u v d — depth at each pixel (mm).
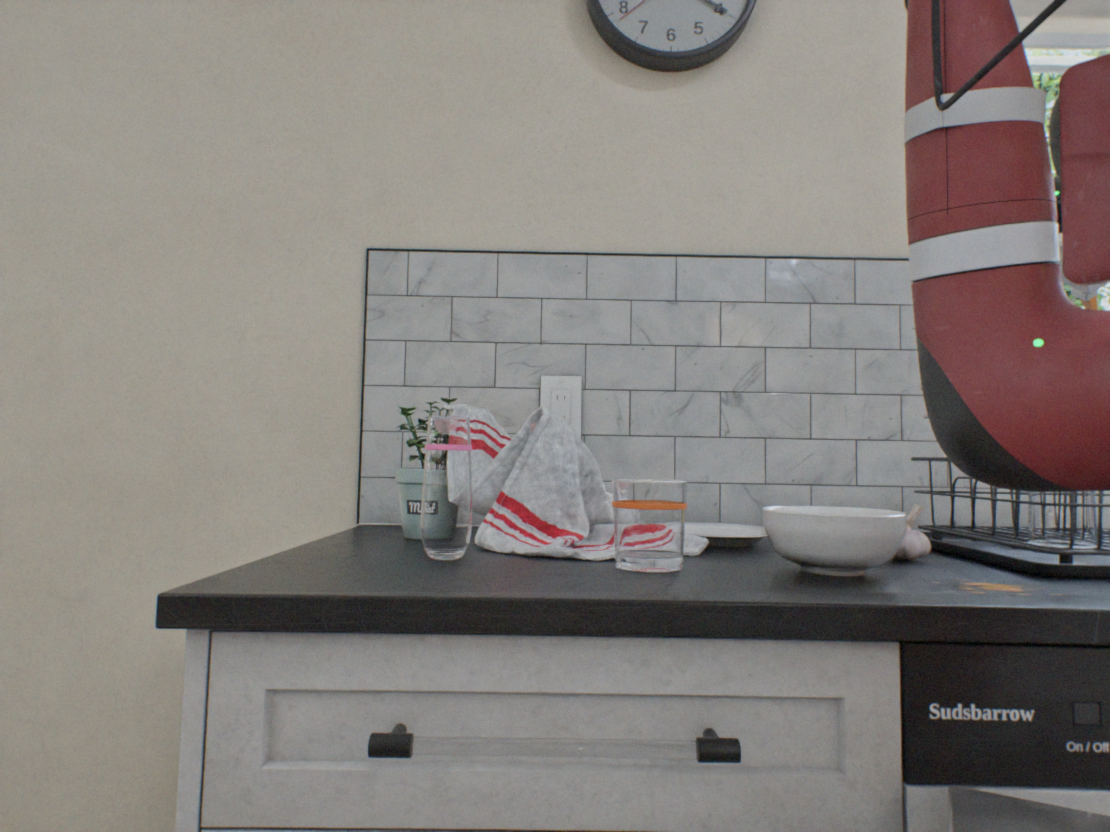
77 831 1221
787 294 1284
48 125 1300
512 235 1294
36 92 1304
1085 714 648
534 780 639
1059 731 647
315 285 1285
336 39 1316
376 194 1297
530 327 1276
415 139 1304
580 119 1310
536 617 626
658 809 638
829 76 1319
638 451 1263
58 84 1305
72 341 1275
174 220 1291
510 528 939
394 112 1307
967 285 580
